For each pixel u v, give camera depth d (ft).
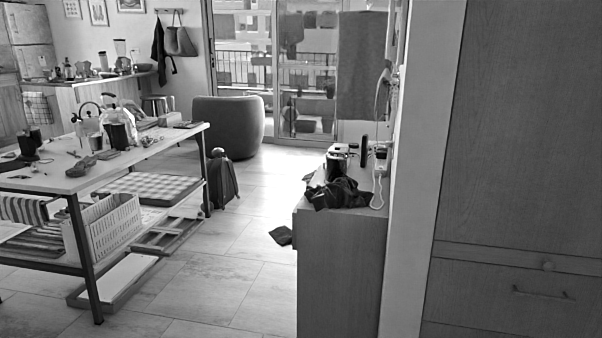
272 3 14.433
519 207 3.253
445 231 3.464
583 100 2.883
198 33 15.272
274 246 8.622
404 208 3.465
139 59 16.174
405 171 3.347
